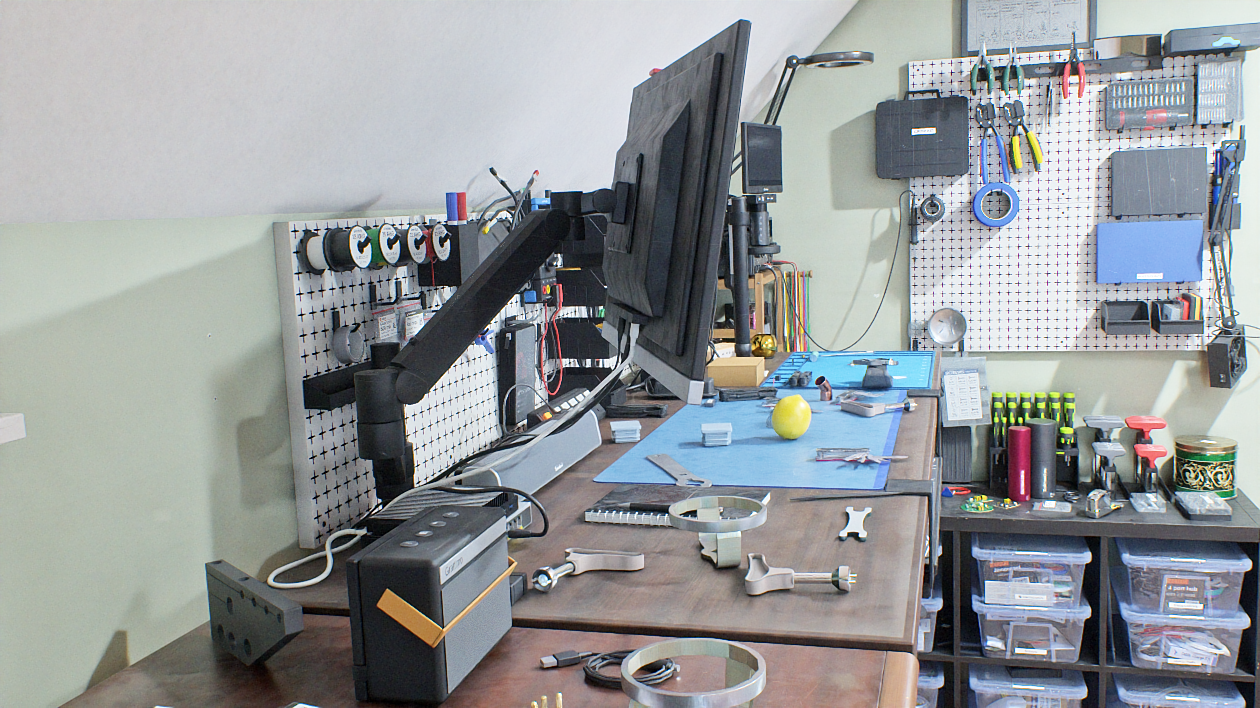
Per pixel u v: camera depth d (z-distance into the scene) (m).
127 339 1.142
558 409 1.971
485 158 1.820
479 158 1.798
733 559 1.236
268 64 1.126
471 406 1.905
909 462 1.698
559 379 2.237
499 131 1.775
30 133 0.933
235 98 1.127
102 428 1.109
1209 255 3.062
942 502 3.091
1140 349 3.139
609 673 0.993
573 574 1.238
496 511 1.063
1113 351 3.179
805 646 1.034
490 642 1.032
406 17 1.270
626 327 1.384
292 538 1.424
